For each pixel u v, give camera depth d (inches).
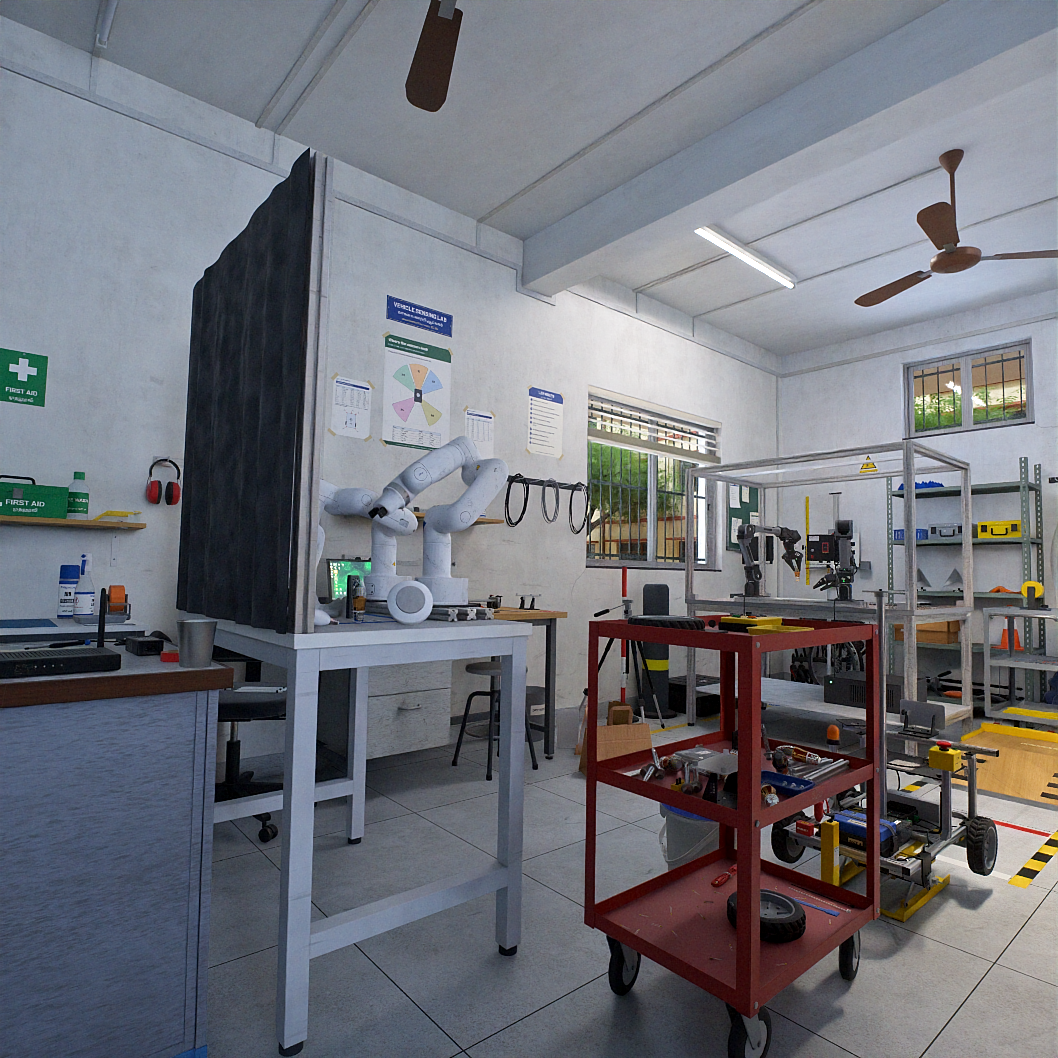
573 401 172.50
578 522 172.13
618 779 56.48
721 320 211.01
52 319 99.81
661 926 57.57
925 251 163.01
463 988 58.93
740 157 116.33
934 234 115.16
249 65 106.53
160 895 45.43
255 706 91.08
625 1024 54.49
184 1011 46.05
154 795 45.46
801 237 158.06
